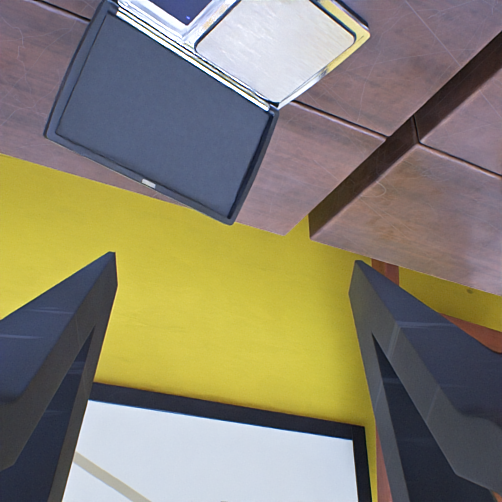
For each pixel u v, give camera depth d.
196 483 0.907
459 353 0.113
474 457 0.093
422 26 0.343
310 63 0.352
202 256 1.133
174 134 0.350
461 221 0.502
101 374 0.940
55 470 0.117
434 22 0.341
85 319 0.127
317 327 1.180
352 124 0.410
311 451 1.022
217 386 1.022
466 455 0.095
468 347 0.115
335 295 1.241
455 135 0.417
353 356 1.188
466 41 0.351
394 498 0.125
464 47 0.355
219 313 1.092
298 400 1.083
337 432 1.060
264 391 1.059
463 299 1.420
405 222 0.503
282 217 0.497
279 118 0.403
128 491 0.858
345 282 1.271
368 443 1.109
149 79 0.337
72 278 0.133
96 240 1.046
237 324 1.099
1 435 0.090
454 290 1.420
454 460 0.099
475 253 0.543
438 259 0.552
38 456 0.119
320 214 0.519
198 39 0.340
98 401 0.895
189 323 1.054
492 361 0.111
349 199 0.484
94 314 0.133
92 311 0.132
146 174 0.346
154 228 1.113
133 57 0.330
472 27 0.343
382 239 0.524
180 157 0.355
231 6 0.322
